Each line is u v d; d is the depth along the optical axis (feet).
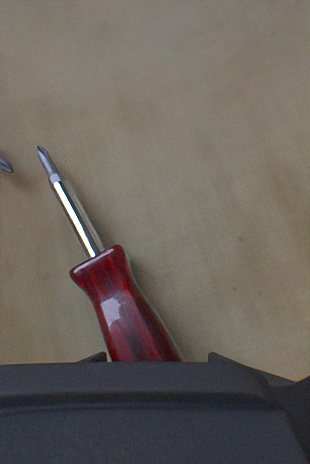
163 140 0.623
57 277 0.552
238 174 0.594
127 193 0.593
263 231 0.559
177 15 0.706
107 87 0.666
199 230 0.565
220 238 0.559
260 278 0.535
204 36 0.691
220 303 0.526
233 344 0.507
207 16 0.704
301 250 0.546
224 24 0.696
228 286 0.534
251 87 0.648
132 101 0.653
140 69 0.675
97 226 0.576
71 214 0.513
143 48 0.690
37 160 0.622
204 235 0.562
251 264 0.543
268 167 0.595
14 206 0.596
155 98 0.652
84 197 0.595
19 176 0.614
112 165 0.612
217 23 0.698
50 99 0.663
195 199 0.583
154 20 0.709
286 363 0.497
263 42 0.678
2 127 0.647
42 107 0.658
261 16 0.695
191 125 0.630
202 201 0.581
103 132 0.635
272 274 0.537
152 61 0.679
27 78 0.680
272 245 0.551
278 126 0.619
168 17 0.706
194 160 0.607
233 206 0.576
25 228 0.582
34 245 0.571
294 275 0.535
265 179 0.588
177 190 0.590
